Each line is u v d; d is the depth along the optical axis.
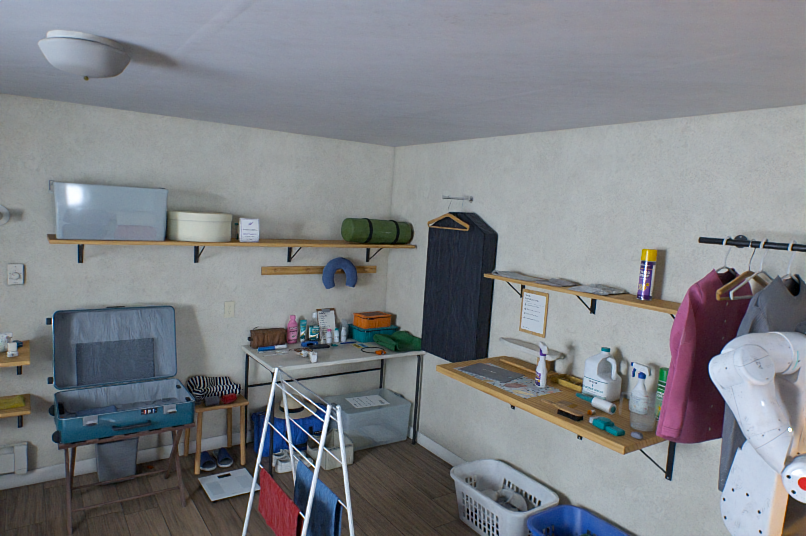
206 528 2.968
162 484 3.391
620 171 2.770
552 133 3.122
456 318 3.646
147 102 3.005
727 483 1.484
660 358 2.608
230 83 2.375
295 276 4.100
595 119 2.695
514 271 3.377
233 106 2.963
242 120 3.471
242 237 3.486
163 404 3.291
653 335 2.636
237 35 1.670
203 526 2.985
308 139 4.021
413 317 4.260
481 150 3.606
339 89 2.361
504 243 3.444
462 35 1.540
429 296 3.894
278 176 3.929
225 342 3.866
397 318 4.444
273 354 3.731
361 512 3.216
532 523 2.758
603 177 2.851
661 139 2.590
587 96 2.204
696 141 2.456
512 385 2.845
